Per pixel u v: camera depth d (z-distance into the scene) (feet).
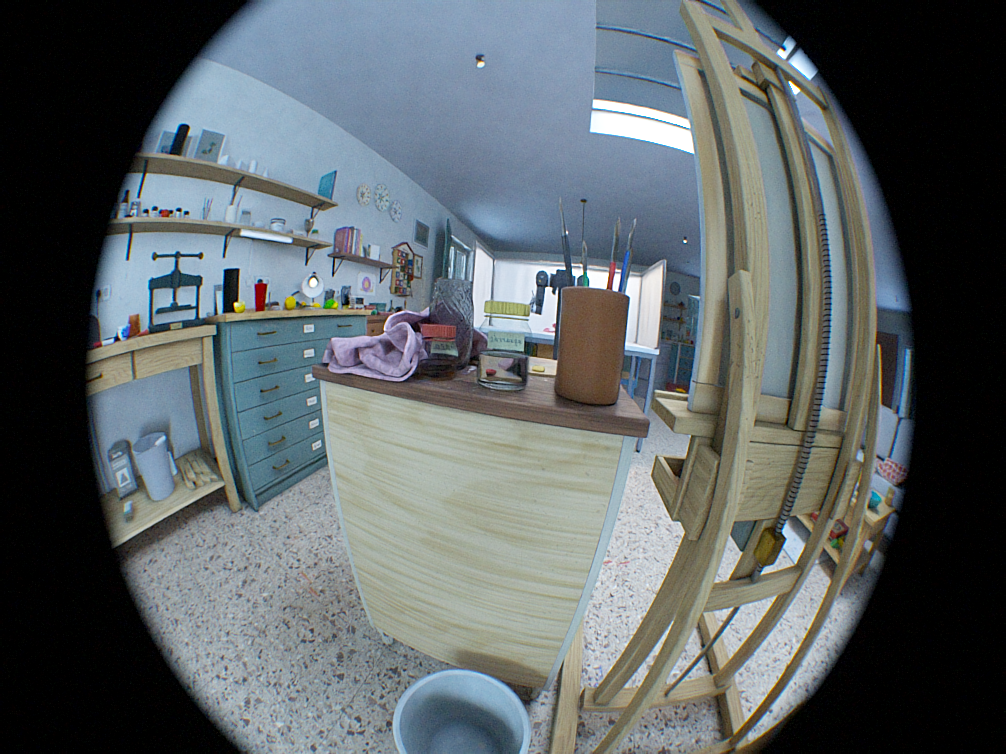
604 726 1.192
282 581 2.151
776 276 0.873
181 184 1.576
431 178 9.636
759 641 0.840
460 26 2.677
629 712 0.712
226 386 2.669
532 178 9.345
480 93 4.797
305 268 5.753
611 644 2.091
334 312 4.673
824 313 0.624
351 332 5.370
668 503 1.176
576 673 1.687
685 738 0.747
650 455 6.822
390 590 1.587
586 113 5.083
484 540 1.272
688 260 14.838
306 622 1.813
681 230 10.752
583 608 1.204
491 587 1.324
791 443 0.833
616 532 3.980
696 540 0.929
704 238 0.957
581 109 4.970
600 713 1.336
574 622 1.236
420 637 1.636
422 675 1.715
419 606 1.534
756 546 0.947
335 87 3.639
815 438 0.765
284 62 2.096
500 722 1.147
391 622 1.700
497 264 9.403
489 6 2.206
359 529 1.535
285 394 3.762
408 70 3.760
